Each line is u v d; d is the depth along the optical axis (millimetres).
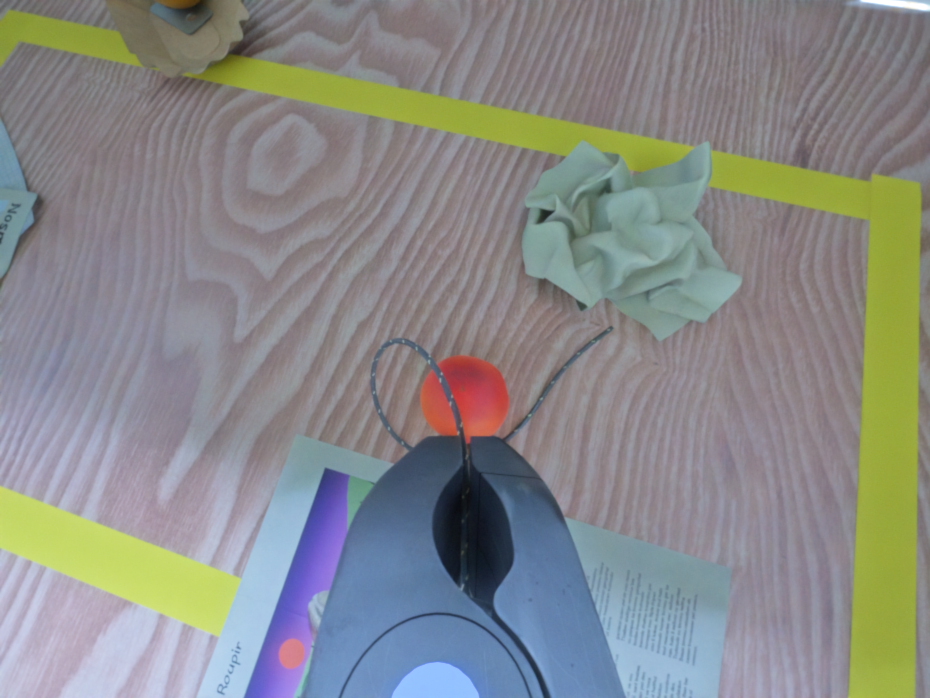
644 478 243
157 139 329
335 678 72
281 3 362
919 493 233
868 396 248
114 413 271
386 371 268
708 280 254
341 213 302
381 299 282
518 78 326
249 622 233
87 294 295
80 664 233
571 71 325
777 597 223
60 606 241
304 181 311
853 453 241
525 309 275
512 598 86
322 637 78
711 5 336
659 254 232
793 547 229
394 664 74
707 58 322
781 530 232
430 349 271
